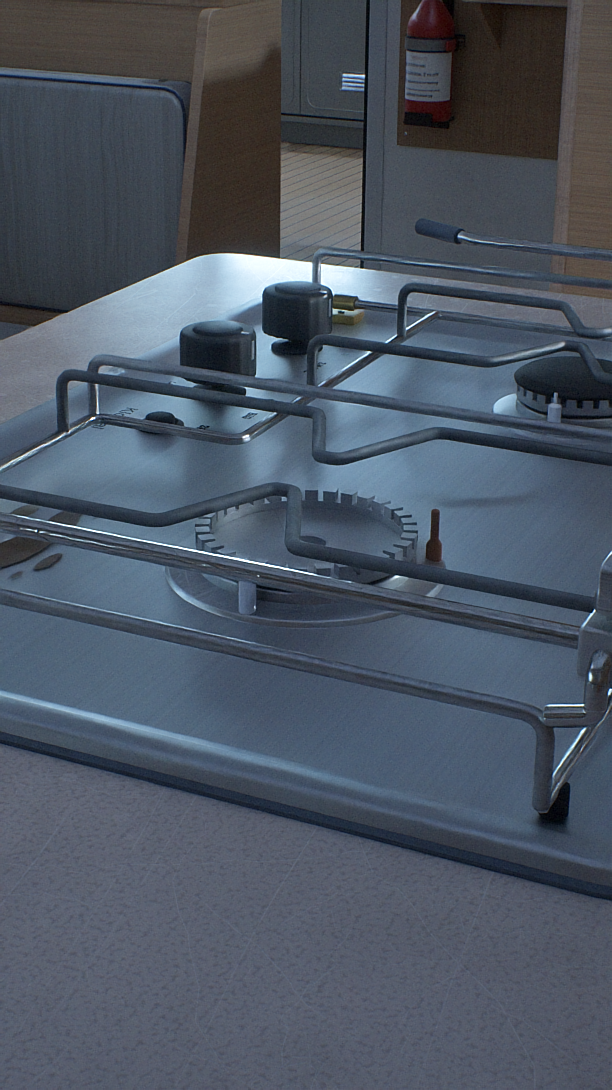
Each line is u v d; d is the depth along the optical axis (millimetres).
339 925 424
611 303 977
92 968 407
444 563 618
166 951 413
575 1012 394
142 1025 388
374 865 449
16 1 2611
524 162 4134
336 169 6185
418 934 421
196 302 968
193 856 451
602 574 421
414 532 607
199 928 422
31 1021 389
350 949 415
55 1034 385
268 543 612
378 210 4331
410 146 4242
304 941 418
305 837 461
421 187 4267
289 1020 390
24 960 410
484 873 446
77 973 405
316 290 857
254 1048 381
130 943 416
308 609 577
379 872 446
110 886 438
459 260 4291
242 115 2571
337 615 574
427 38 3991
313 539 619
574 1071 375
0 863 447
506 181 4169
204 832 462
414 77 4038
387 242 4356
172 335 906
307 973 406
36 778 487
